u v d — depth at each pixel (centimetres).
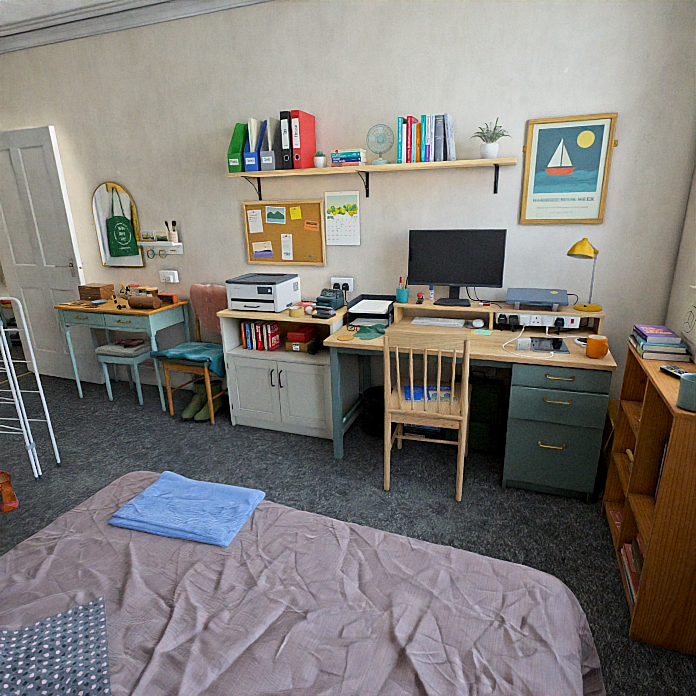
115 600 106.4
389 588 107.6
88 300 365.1
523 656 90.9
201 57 297.5
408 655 90.5
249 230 321.1
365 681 87.1
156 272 361.7
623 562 180.7
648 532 158.2
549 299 245.8
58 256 373.3
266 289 285.5
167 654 92.3
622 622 166.2
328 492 244.4
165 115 318.7
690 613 149.7
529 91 241.4
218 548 121.5
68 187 367.1
